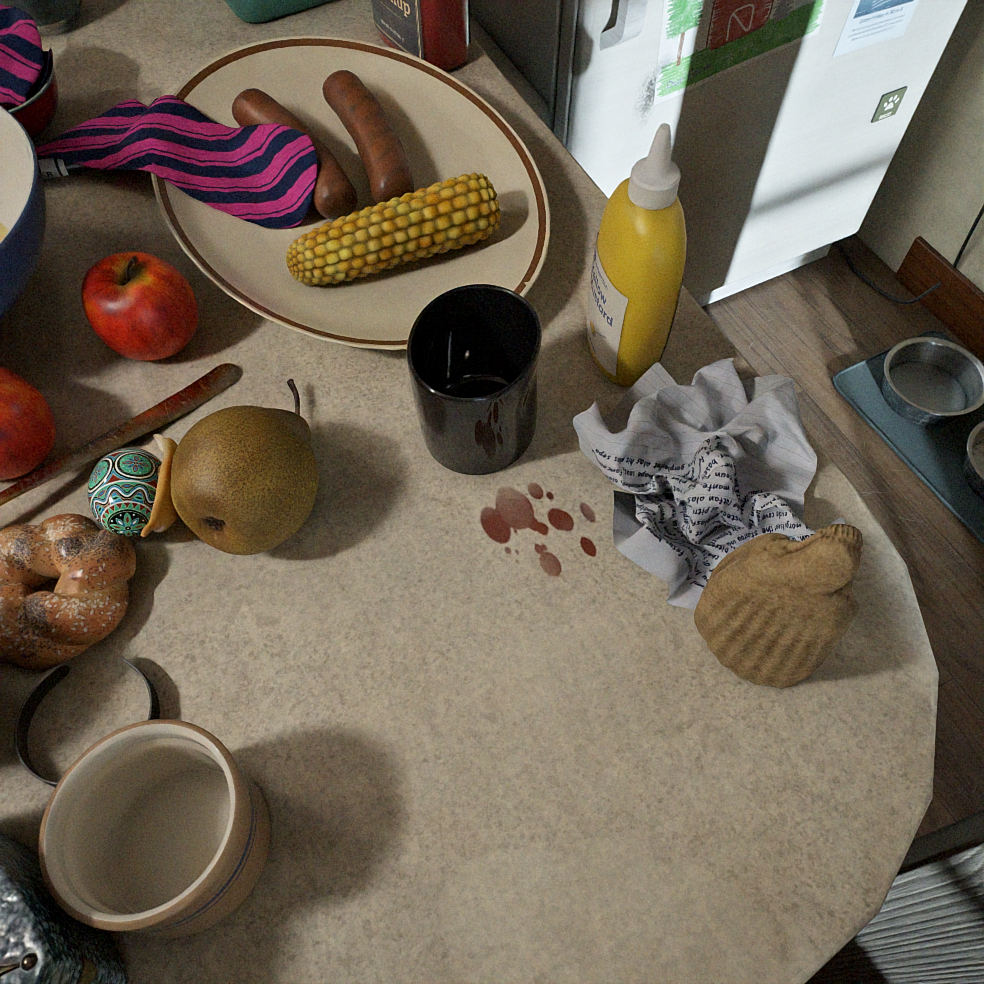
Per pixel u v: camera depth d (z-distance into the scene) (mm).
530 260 586
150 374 567
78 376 566
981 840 710
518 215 619
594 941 395
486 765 436
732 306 1827
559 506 514
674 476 482
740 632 417
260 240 621
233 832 357
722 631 426
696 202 1461
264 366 570
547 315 593
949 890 780
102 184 662
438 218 579
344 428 544
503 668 462
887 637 471
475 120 669
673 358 573
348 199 614
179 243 589
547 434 541
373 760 437
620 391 559
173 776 427
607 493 519
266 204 638
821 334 1786
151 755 399
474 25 1304
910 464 1609
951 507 1562
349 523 508
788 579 372
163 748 396
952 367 1708
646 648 468
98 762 379
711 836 418
